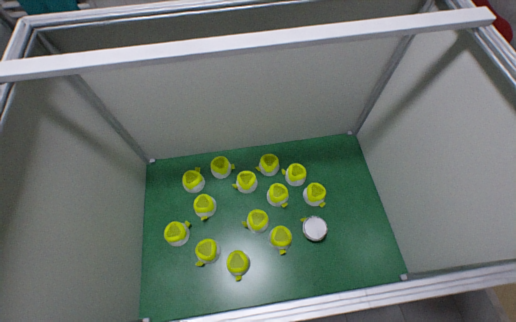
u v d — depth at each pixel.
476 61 0.518
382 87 0.845
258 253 0.893
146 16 0.530
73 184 0.595
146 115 0.819
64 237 0.544
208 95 0.782
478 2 1.187
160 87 0.725
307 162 1.050
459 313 1.488
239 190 0.993
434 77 0.631
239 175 0.963
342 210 0.958
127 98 0.743
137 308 0.812
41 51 0.553
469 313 1.488
